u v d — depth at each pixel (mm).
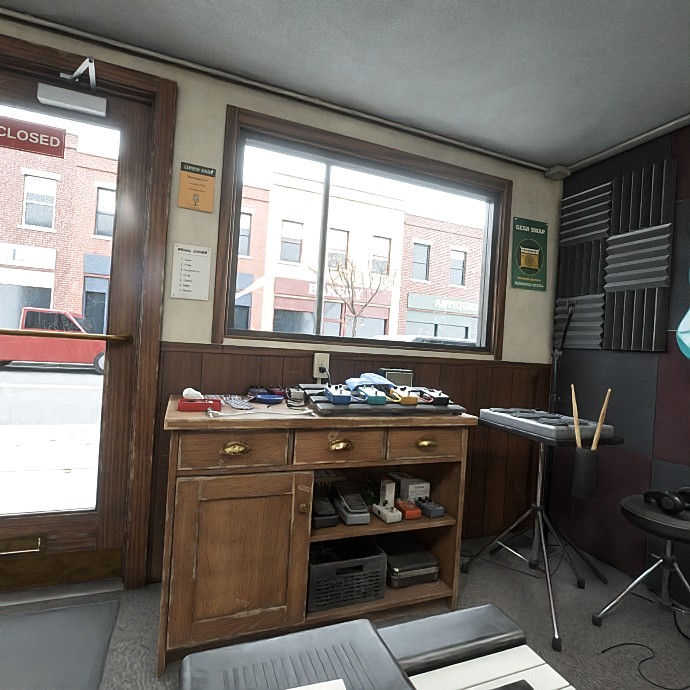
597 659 1431
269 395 1720
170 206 1698
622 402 2092
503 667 336
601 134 2017
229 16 1427
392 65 1624
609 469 2133
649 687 1318
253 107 1813
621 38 1409
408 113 1950
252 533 1327
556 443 1491
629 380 2066
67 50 1551
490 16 1356
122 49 1619
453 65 1601
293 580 1374
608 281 2177
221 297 1773
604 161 2262
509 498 2410
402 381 1979
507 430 1715
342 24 1432
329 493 1816
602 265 2203
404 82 1724
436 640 352
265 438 1344
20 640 1340
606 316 2157
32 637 1357
